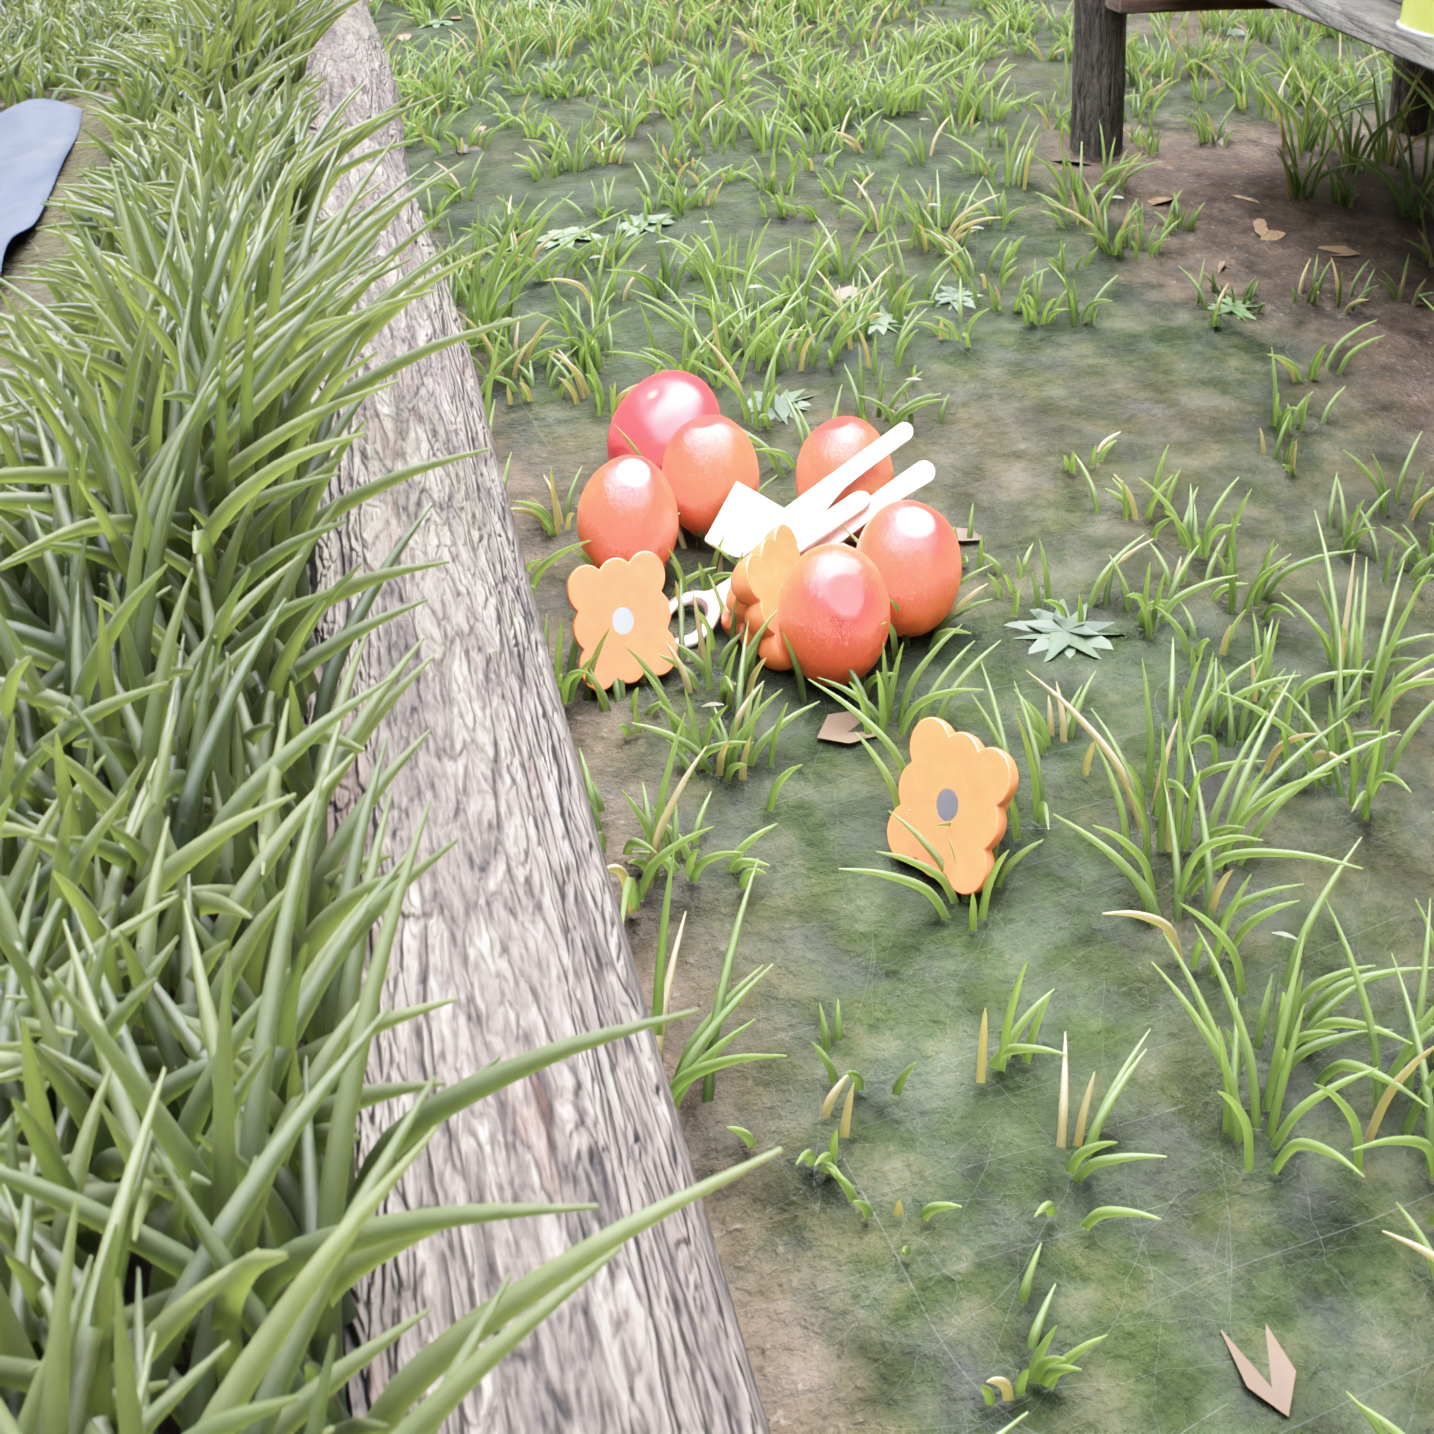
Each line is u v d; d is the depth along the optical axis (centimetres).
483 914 31.9
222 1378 20.2
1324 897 79.9
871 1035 79.4
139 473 35.4
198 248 37.3
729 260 167.4
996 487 127.0
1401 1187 69.2
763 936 85.8
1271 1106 73.9
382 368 38.3
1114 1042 78.1
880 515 107.1
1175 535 119.8
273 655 34.5
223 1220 19.3
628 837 93.0
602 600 104.5
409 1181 26.4
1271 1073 73.2
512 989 30.3
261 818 29.2
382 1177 18.6
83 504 32.5
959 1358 64.0
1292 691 94.8
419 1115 23.7
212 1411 16.8
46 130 81.5
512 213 186.7
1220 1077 75.7
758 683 105.6
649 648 105.4
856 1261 68.4
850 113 217.9
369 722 31.6
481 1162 26.5
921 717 100.2
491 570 45.2
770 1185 72.0
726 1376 25.5
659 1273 26.2
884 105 222.3
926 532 105.4
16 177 72.7
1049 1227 69.2
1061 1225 69.3
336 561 43.8
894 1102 75.8
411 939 31.0
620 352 142.5
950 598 106.8
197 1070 23.4
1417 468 128.2
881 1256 68.5
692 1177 31.3
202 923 28.1
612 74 250.3
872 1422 61.8
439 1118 23.5
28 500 33.8
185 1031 24.1
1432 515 121.4
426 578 42.5
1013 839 91.4
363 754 36.3
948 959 83.6
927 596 105.5
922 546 105.0
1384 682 102.6
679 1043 79.6
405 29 296.5
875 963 83.7
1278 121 219.4
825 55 242.8
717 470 117.1
